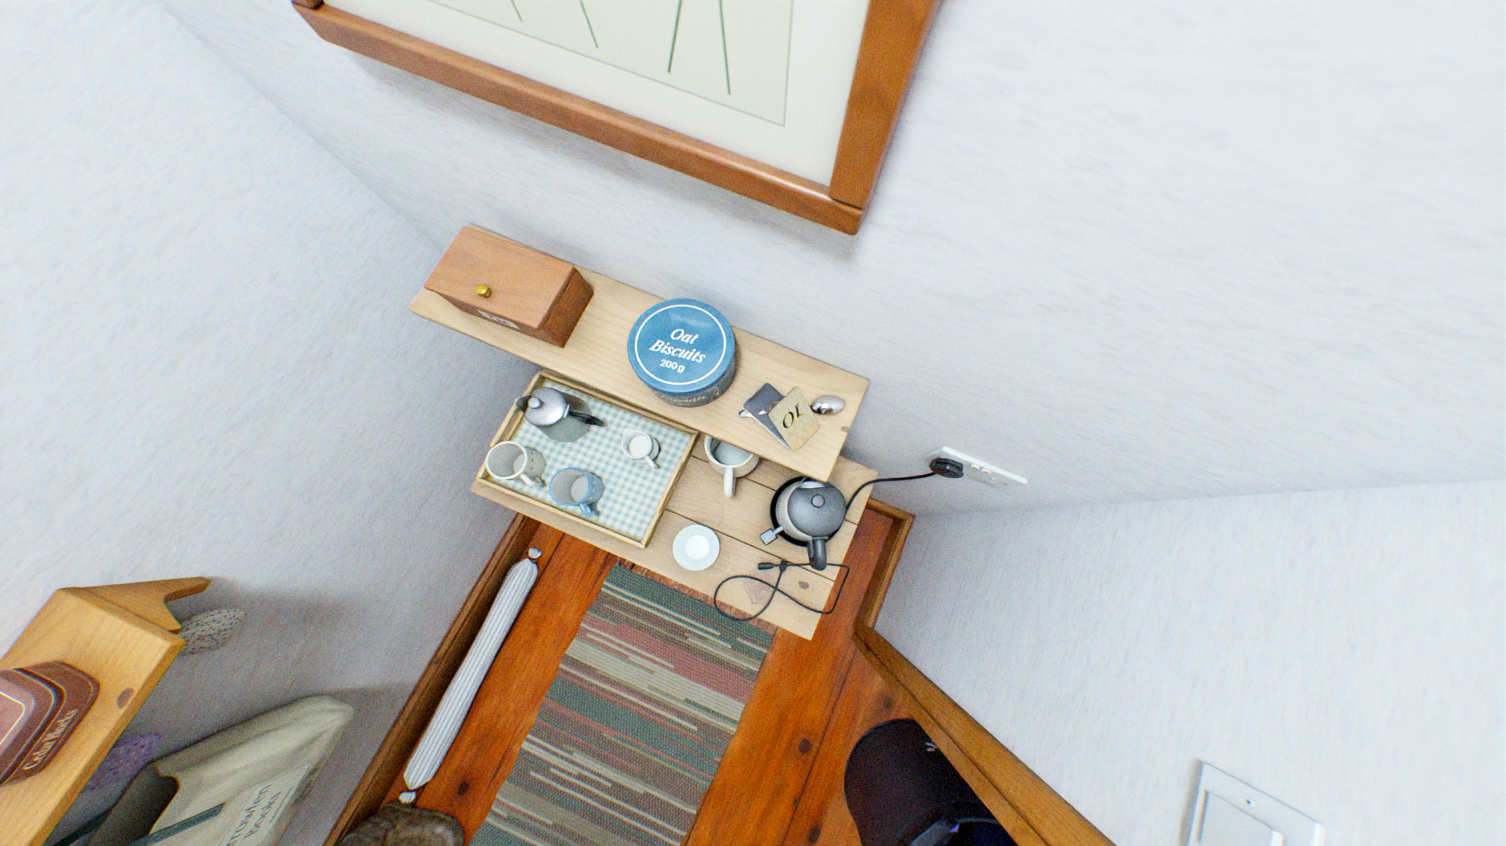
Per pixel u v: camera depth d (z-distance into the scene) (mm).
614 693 1489
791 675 1516
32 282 432
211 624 674
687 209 401
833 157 275
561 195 466
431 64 326
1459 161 173
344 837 1294
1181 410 389
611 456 964
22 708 462
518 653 1516
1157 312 300
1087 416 461
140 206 473
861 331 482
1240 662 421
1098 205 247
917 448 792
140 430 547
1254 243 233
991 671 763
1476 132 164
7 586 500
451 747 1448
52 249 434
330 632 954
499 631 1469
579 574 1577
